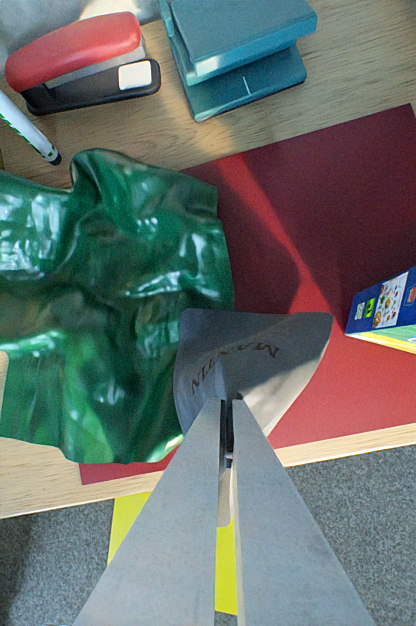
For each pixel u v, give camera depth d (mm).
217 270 264
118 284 294
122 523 984
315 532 65
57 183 320
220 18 250
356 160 280
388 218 271
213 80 296
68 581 999
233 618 923
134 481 277
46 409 293
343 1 300
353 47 294
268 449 96
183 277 271
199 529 65
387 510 900
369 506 907
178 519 67
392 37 290
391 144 278
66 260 305
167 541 61
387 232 270
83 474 282
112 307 289
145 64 311
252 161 293
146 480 275
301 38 302
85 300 281
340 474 927
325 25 300
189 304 275
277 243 282
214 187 278
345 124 285
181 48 284
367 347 262
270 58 291
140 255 292
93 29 265
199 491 76
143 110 316
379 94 285
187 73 281
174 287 280
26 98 312
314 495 930
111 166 270
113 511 1004
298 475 942
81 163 280
